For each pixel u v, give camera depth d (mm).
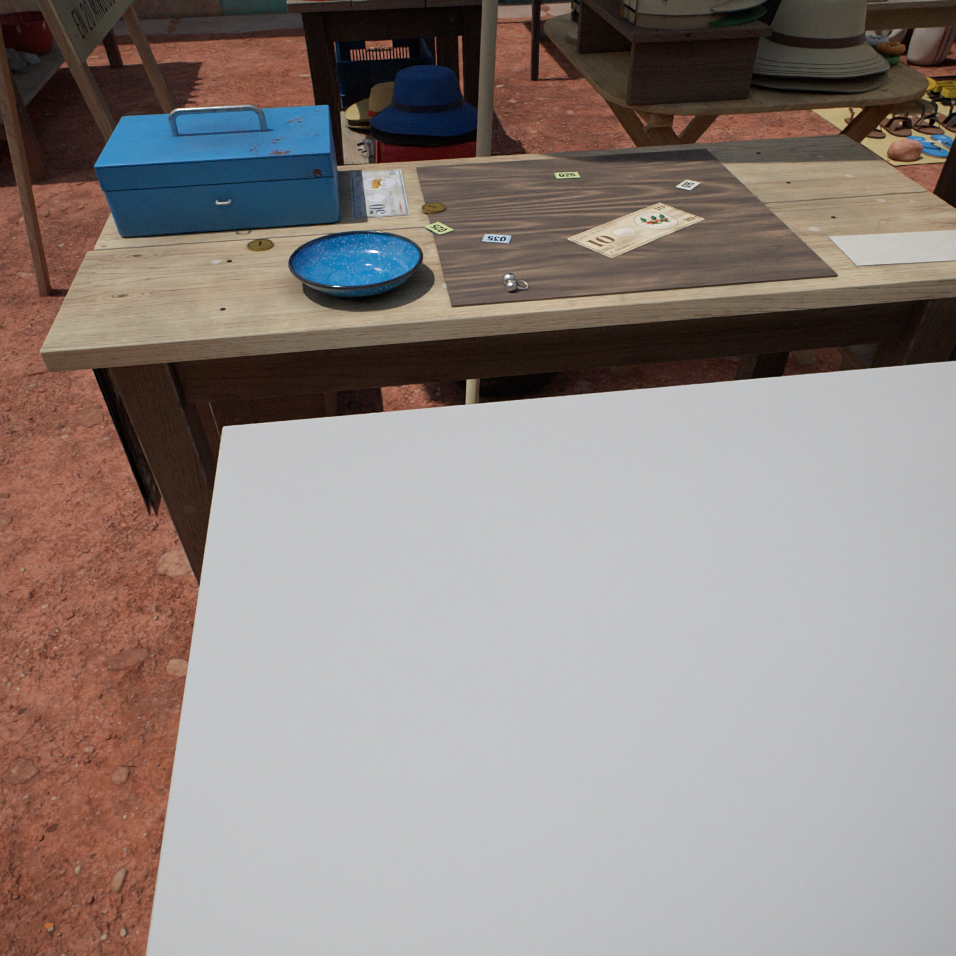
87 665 1436
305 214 966
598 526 687
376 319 807
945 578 638
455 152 2149
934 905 455
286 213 962
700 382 2073
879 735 535
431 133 2099
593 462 751
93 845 1193
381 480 736
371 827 493
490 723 546
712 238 929
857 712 549
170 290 858
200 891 466
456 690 566
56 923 1112
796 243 917
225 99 3946
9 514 1731
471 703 558
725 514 696
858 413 802
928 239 923
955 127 3457
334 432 790
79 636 1482
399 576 647
